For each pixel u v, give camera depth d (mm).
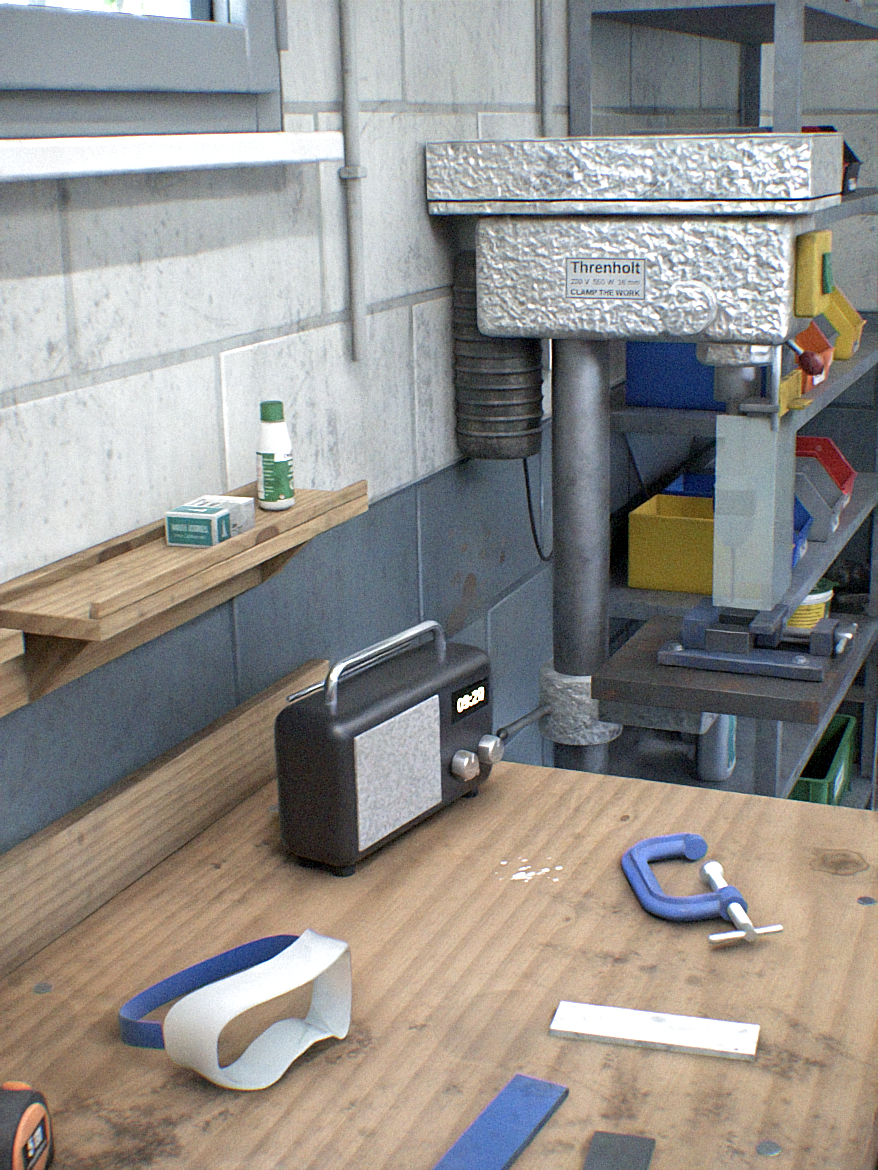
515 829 1549
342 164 1758
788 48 2244
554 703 2107
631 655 2051
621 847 1504
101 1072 1158
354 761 1420
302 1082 1141
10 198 1256
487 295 1960
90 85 1299
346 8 1701
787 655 1977
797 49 2239
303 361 1718
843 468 3198
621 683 1964
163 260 1459
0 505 1279
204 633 1582
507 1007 1234
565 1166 1040
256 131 1590
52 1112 1110
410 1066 1158
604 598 2086
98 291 1373
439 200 2002
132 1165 1051
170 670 1530
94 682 1418
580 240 1896
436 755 1527
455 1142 1068
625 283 1887
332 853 1438
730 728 2654
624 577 2705
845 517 3078
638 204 1842
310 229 1706
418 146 1932
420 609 2065
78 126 1324
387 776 1462
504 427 2037
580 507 2039
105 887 1413
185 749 1525
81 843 1374
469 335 2020
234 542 1380
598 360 1994
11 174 1169
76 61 1278
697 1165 1037
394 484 1957
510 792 1636
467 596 2204
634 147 1827
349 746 1412
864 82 3603
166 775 1490
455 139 2030
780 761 2561
